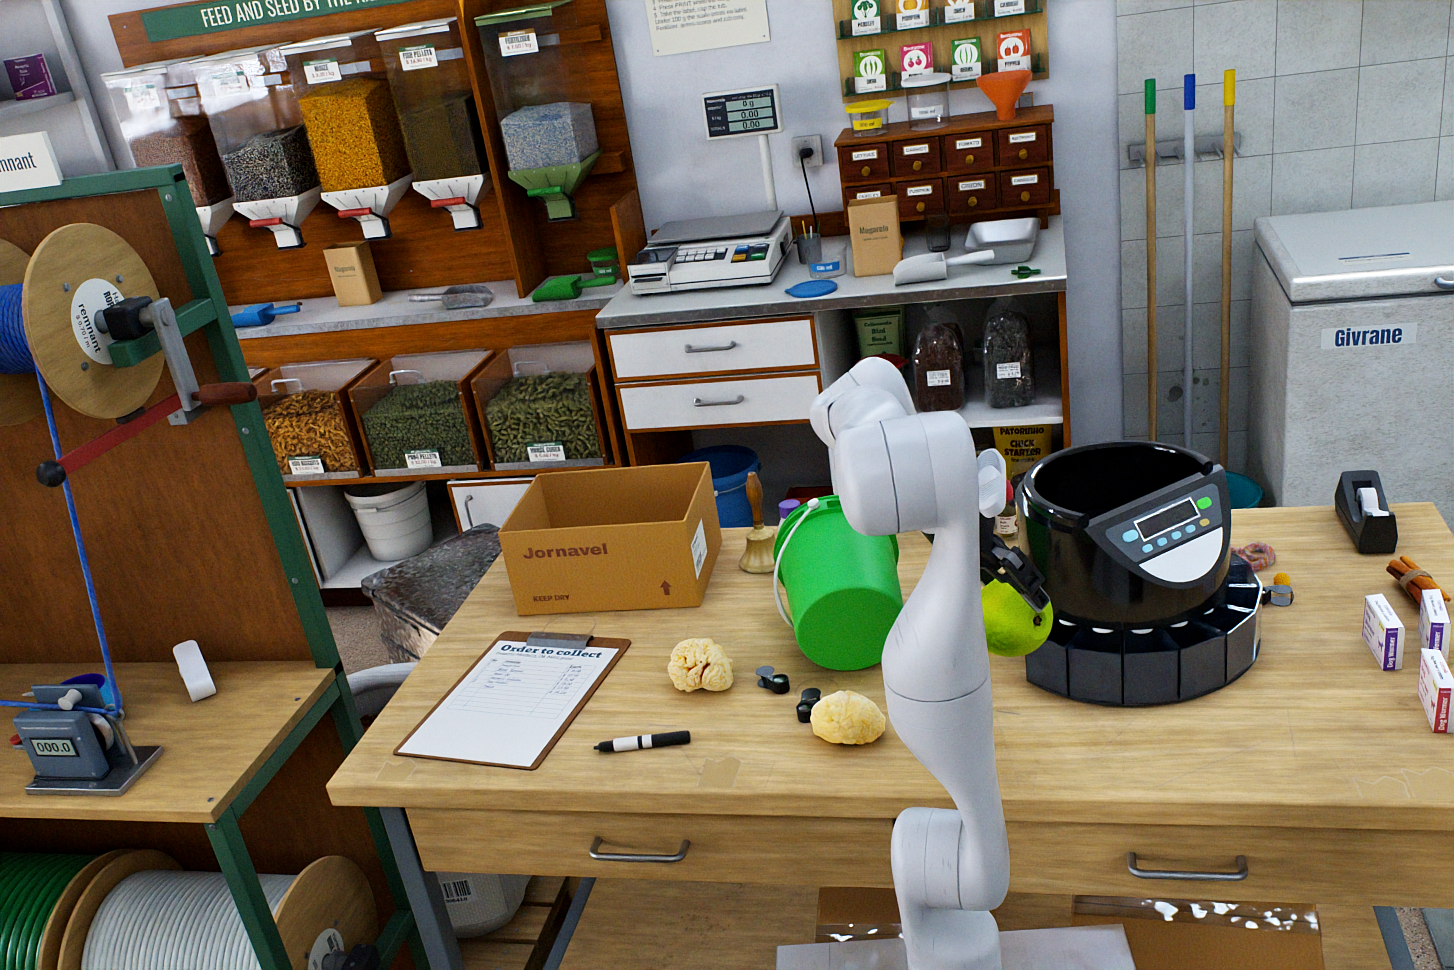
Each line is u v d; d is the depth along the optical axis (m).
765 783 1.584
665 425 3.534
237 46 3.929
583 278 3.958
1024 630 1.457
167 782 1.824
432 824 1.748
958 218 3.695
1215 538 1.617
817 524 1.810
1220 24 3.345
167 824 2.331
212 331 1.816
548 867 1.736
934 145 3.424
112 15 3.972
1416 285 2.908
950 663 1.073
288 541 1.953
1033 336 3.796
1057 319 3.758
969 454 0.997
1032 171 3.399
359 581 4.018
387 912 2.309
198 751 1.886
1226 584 1.635
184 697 2.036
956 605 1.054
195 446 1.940
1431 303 2.922
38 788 1.840
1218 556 1.610
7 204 1.795
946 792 1.517
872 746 1.619
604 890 2.435
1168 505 1.612
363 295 4.058
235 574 2.035
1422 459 3.082
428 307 3.926
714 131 3.619
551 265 4.027
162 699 2.041
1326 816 1.411
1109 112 3.510
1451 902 1.455
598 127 3.799
